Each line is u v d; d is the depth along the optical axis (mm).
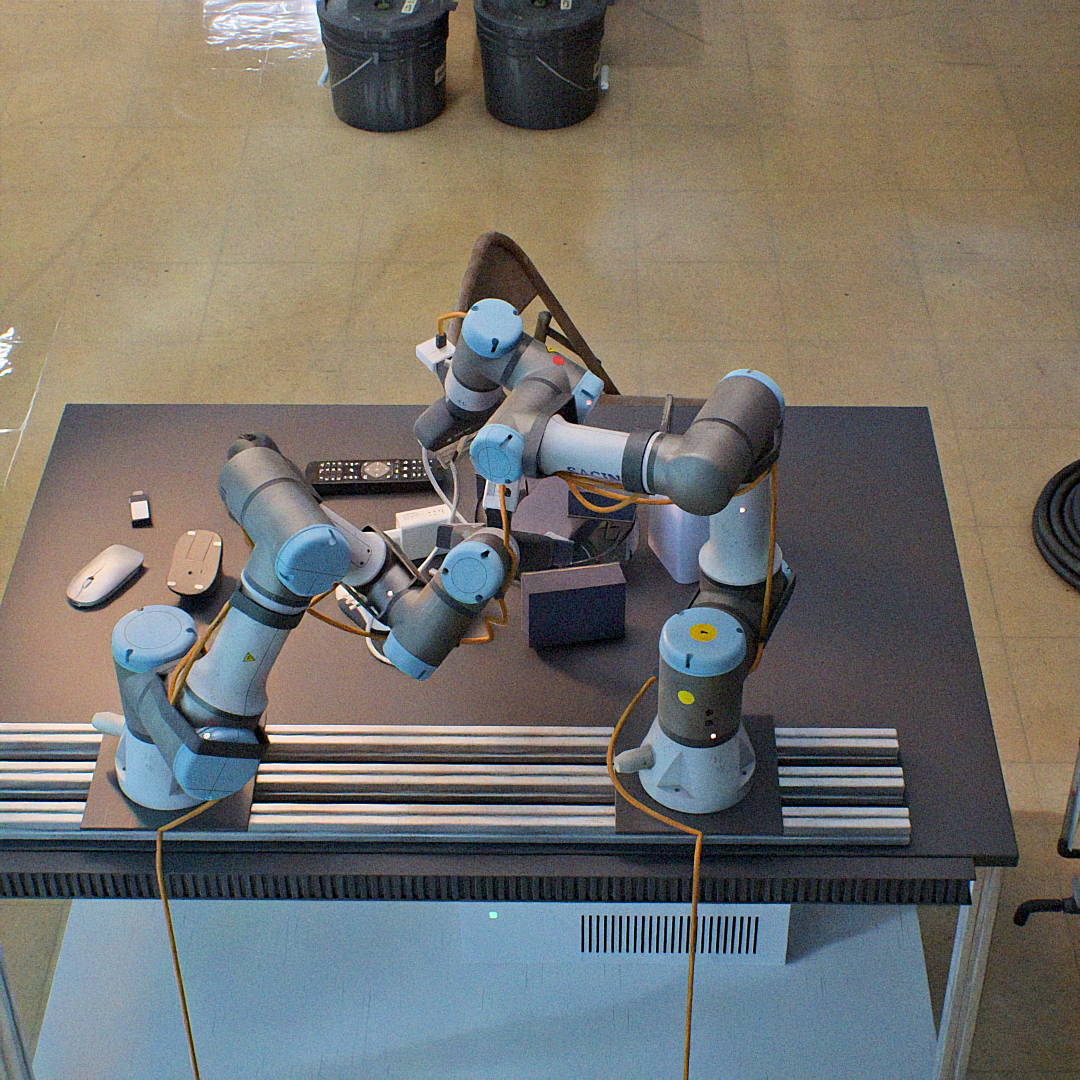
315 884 2340
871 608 2654
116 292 4634
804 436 2928
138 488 2849
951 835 2362
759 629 2314
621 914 2852
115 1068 2789
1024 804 3452
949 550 2739
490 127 5187
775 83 5351
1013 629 3777
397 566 2321
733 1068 2783
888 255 4729
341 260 4728
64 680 2563
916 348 4450
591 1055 2800
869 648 2597
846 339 4477
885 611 2649
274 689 2548
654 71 5405
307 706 2526
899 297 4599
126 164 5060
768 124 5190
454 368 2351
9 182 4999
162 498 2832
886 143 5114
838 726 2494
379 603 2308
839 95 5301
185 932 2964
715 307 4574
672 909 2844
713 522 2292
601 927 2869
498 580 2227
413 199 4928
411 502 2822
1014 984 3172
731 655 2236
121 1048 2814
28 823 2348
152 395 4339
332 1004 2867
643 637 2615
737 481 2147
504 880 2332
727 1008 2858
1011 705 3629
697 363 4413
